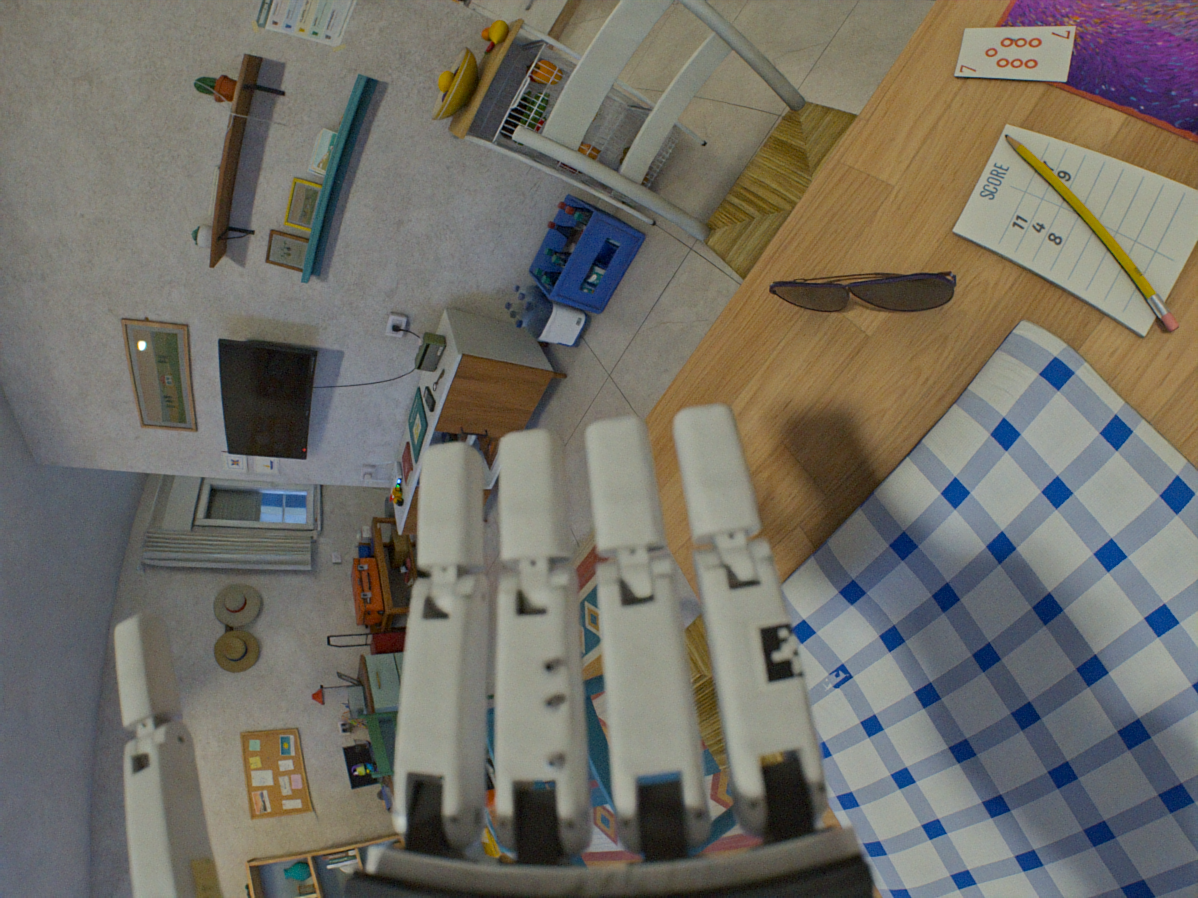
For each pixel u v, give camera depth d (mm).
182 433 1529
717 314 1293
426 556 84
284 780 1887
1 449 839
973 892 130
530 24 2380
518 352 1805
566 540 86
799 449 320
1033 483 168
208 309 1250
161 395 1343
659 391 1483
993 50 154
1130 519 117
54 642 1111
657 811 51
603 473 87
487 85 936
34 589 1020
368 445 2169
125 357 1143
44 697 930
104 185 718
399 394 2029
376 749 1747
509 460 91
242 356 1334
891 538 228
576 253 1510
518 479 89
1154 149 91
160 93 650
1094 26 93
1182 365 100
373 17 821
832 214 293
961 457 196
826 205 296
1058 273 155
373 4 788
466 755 60
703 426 89
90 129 579
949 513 203
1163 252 99
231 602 2443
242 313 1346
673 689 63
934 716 195
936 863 156
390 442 2225
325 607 3006
